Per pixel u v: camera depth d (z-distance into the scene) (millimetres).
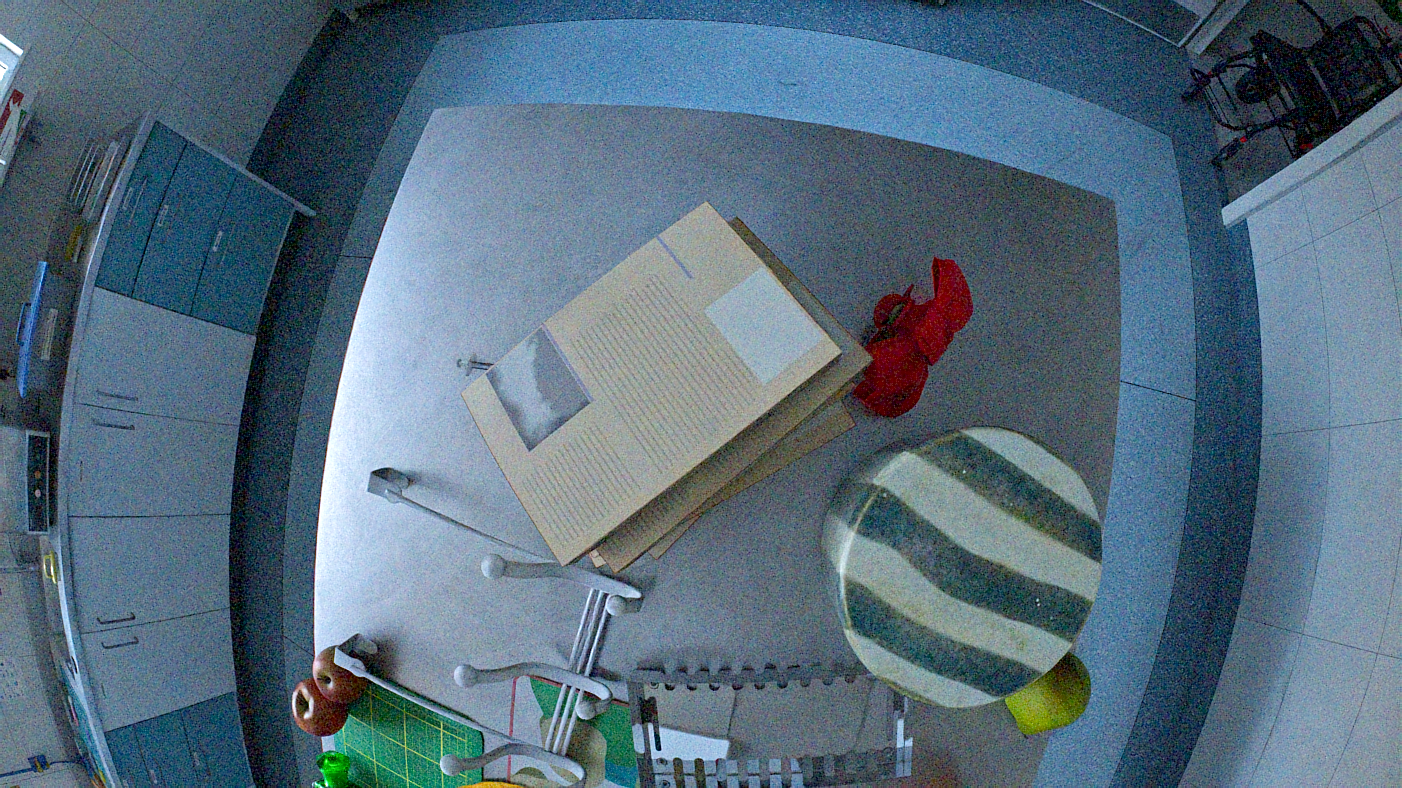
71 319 545
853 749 373
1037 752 362
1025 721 317
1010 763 362
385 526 421
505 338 439
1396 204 507
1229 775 773
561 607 404
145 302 849
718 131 457
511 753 357
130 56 604
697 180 450
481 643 402
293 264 1487
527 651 400
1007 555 282
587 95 1491
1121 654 1167
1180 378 1269
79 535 554
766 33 1494
